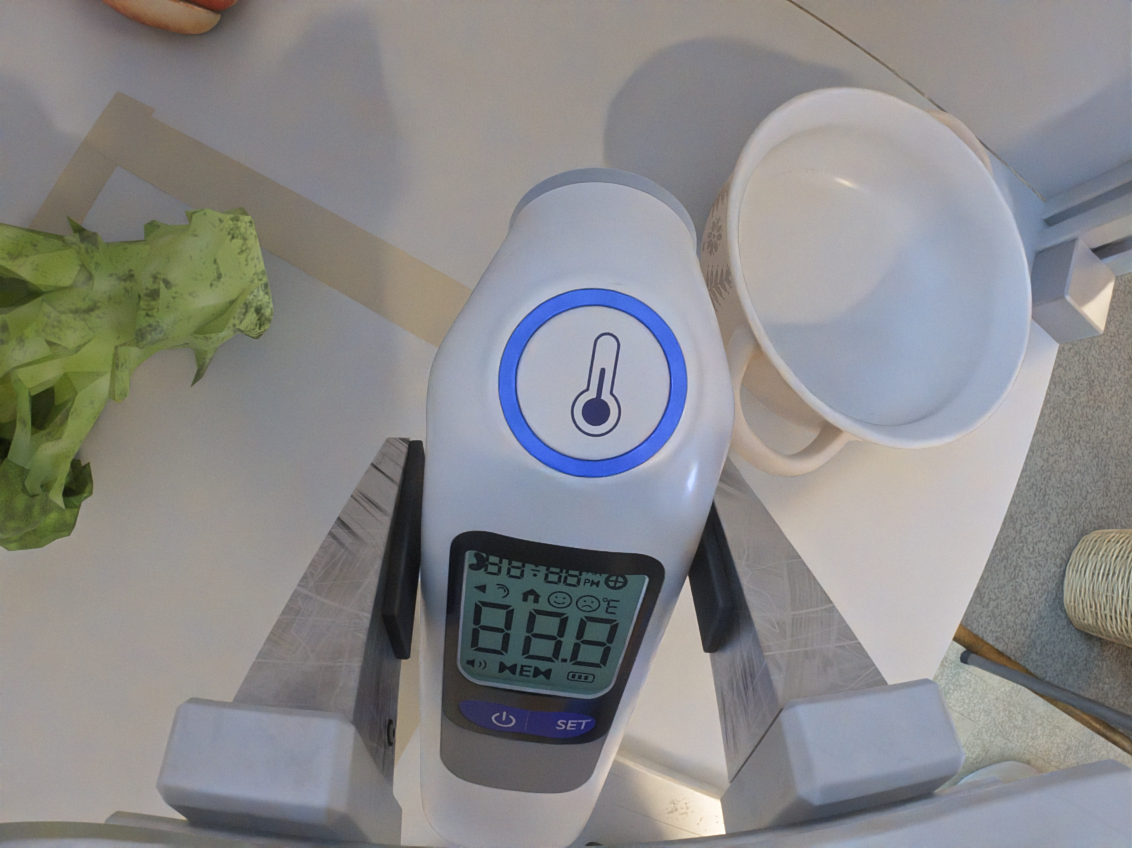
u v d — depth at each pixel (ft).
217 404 0.814
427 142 0.876
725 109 0.943
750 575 0.264
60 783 0.736
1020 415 0.990
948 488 0.957
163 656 0.778
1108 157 0.855
